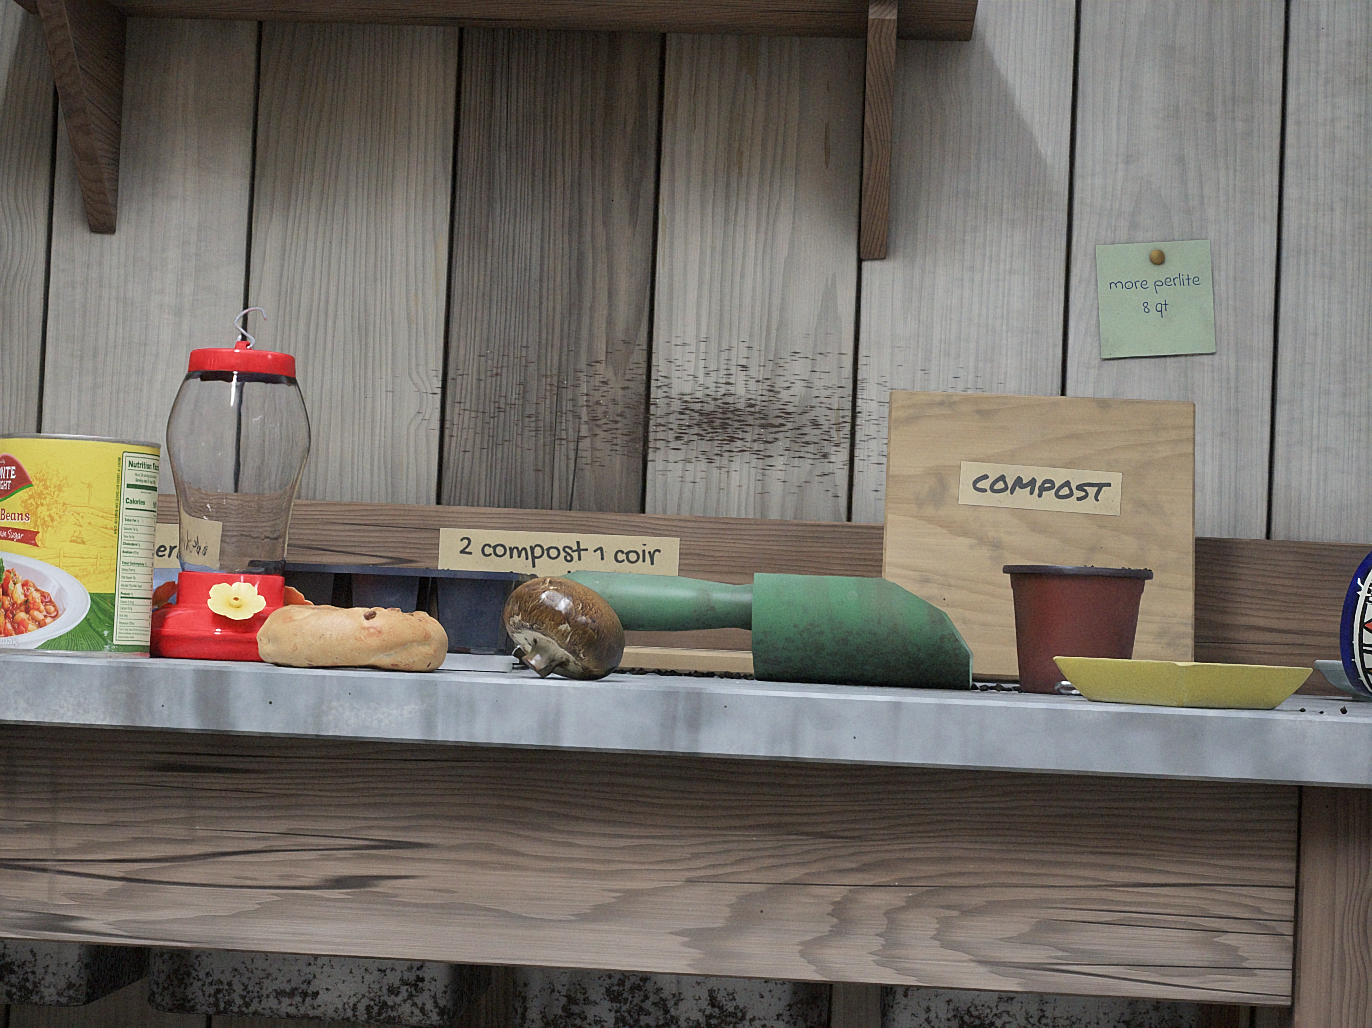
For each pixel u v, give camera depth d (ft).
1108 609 4.502
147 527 4.171
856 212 6.022
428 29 6.105
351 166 6.103
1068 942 3.944
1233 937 3.929
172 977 4.932
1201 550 5.809
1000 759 3.833
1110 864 3.945
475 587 4.535
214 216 6.118
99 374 6.119
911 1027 4.840
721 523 5.879
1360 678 4.608
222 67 6.133
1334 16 5.972
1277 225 5.965
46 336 6.136
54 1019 6.059
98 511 4.095
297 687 3.904
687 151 6.054
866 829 3.971
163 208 6.127
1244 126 5.974
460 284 6.074
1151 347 5.958
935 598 5.490
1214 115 5.980
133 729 3.923
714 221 6.043
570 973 4.884
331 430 6.078
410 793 4.018
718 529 5.879
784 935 3.972
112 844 4.044
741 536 5.875
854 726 3.848
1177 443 5.556
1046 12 6.015
